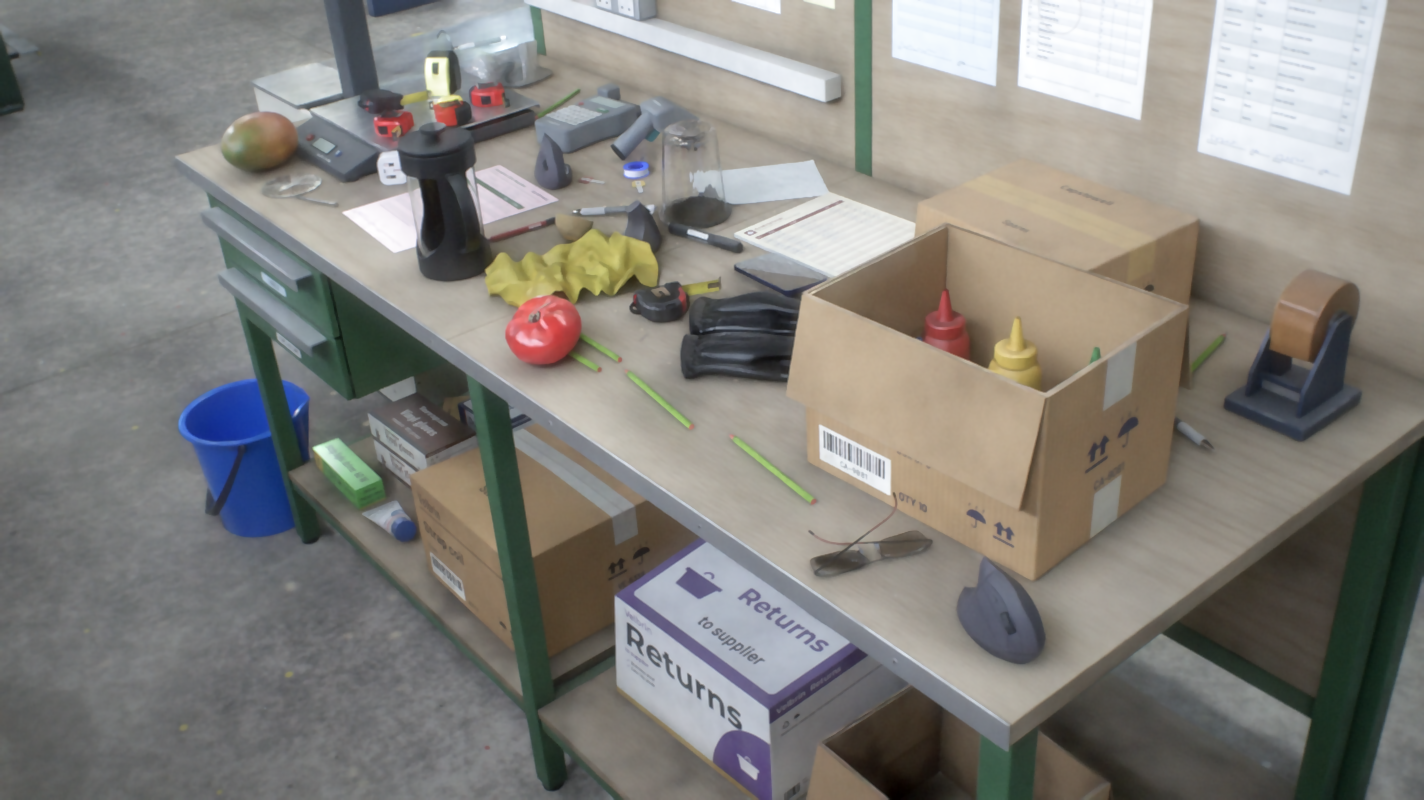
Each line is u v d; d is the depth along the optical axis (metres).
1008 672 1.306
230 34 6.505
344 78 3.136
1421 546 1.785
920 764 2.081
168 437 3.483
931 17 2.093
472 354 1.891
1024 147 2.047
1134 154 1.899
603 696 2.316
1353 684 1.883
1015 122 2.042
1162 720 2.193
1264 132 1.732
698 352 1.822
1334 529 1.873
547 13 2.932
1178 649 2.614
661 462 1.641
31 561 3.075
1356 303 1.607
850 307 1.562
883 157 2.291
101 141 5.365
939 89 2.136
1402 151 1.605
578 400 1.772
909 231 2.123
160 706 2.653
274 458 3.010
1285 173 1.731
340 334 2.616
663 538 2.470
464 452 2.575
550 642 2.391
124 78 6.028
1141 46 1.825
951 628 1.363
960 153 2.152
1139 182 1.910
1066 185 1.883
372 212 2.324
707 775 2.153
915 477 1.487
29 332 4.023
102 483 3.324
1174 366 1.455
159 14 6.881
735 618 2.139
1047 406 1.306
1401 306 1.678
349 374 2.430
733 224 2.199
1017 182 1.905
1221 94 1.759
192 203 4.776
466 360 1.895
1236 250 1.829
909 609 1.391
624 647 2.250
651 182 2.363
